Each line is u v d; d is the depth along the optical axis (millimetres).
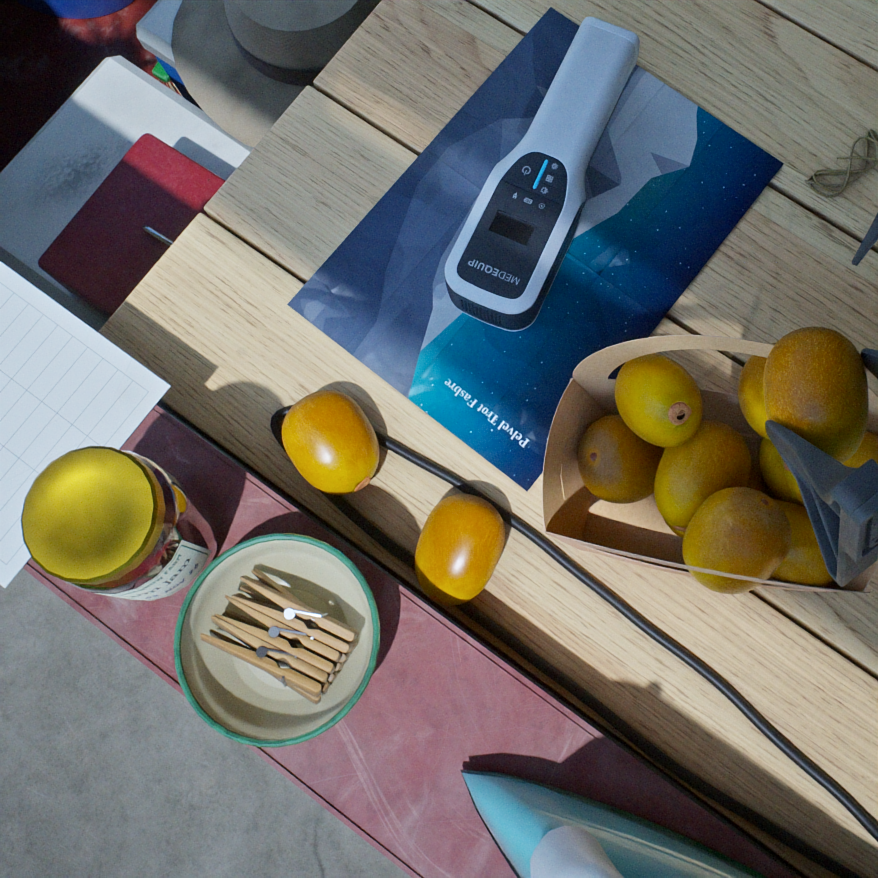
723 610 748
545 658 740
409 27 882
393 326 807
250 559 670
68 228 1211
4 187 1323
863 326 805
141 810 1437
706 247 823
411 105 862
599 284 815
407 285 816
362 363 801
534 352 800
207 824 1432
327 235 830
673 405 661
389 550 757
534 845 582
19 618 1510
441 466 778
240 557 663
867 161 844
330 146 852
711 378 795
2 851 1425
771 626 744
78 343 734
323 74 870
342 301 813
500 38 878
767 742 723
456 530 716
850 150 846
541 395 791
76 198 1318
